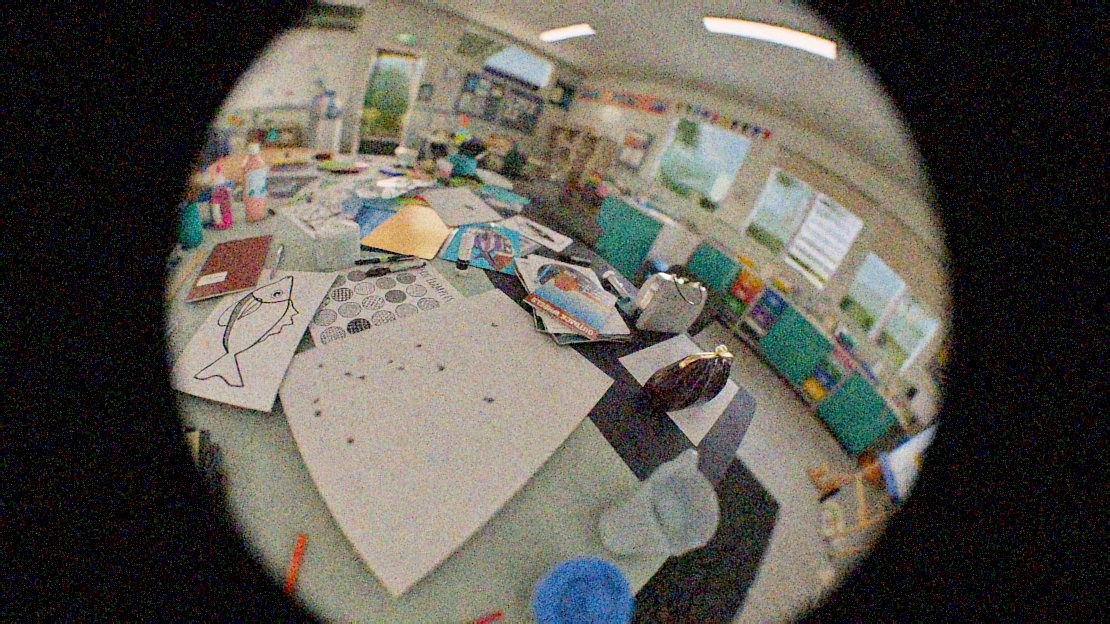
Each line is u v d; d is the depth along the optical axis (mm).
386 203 749
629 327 667
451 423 298
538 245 888
